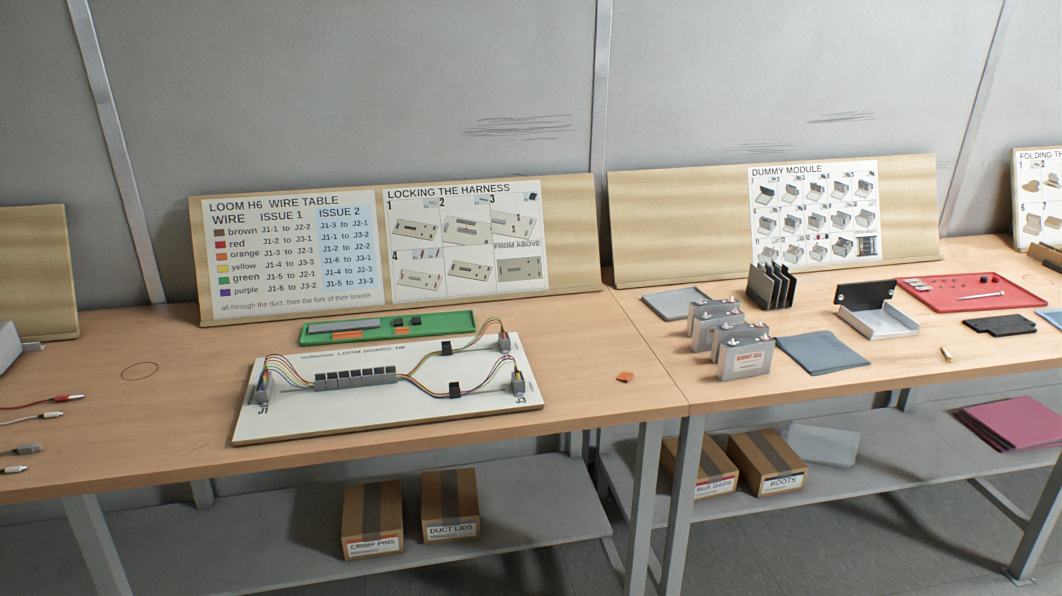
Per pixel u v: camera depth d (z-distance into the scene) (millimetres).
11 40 1487
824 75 1914
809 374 1505
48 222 1620
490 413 1363
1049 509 1926
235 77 1610
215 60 1586
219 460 1246
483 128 1783
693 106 1875
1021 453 2265
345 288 1754
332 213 1741
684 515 1625
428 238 1789
